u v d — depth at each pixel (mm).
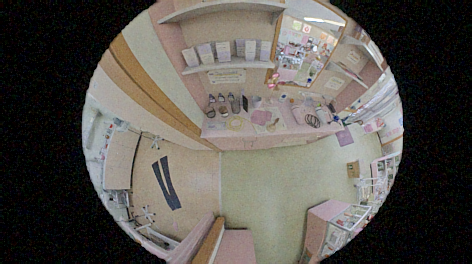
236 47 350
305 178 1143
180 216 819
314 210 744
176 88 348
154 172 1136
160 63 211
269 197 1045
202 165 1277
